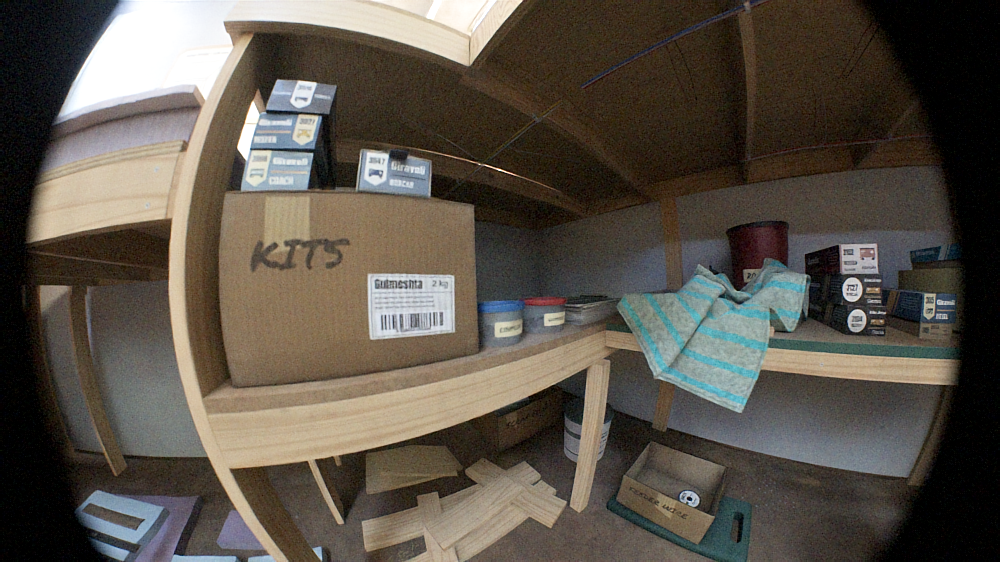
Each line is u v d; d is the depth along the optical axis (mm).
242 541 162
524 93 314
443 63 217
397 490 522
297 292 170
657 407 725
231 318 129
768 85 145
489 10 178
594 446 425
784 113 175
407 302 236
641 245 804
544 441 784
